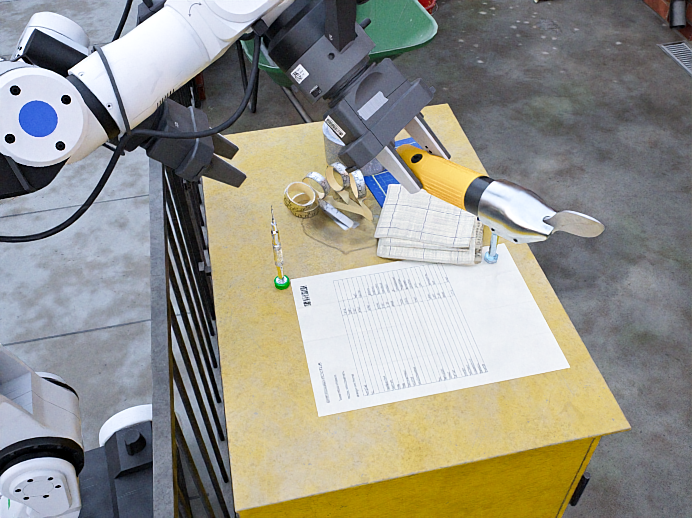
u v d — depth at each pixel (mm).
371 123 675
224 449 1601
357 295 869
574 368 784
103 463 1561
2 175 542
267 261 917
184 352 1183
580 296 2065
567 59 3021
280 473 704
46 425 1050
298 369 794
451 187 679
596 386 767
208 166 843
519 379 776
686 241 2216
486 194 642
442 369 787
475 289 871
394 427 738
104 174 626
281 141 1104
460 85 2898
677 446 1714
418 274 892
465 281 881
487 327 828
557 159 2530
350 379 781
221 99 2872
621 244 2214
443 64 3020
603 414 742
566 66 2981
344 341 819
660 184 2416
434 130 1114
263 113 2791
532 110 2755
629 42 3110
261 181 1035
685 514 1594
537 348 804
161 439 844
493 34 3194
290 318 847
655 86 2852
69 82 544
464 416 745
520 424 736
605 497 1627
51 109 538
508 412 747
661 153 2538
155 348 942
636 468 1676
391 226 935
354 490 726
